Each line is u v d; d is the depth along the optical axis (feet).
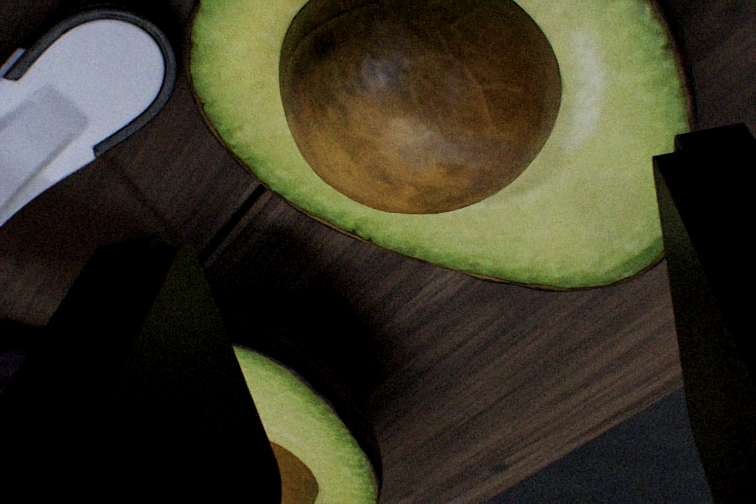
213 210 0.765
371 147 0.467
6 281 0.872
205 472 0.271
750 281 0.200
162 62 0.633
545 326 0.796
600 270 0.585
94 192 0.773
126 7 0.628
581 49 0.481
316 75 0.468
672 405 4.931
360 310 0.820
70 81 0.629
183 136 0.717
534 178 0.544
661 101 0.495
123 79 0.634
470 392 0.873
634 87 0.492
